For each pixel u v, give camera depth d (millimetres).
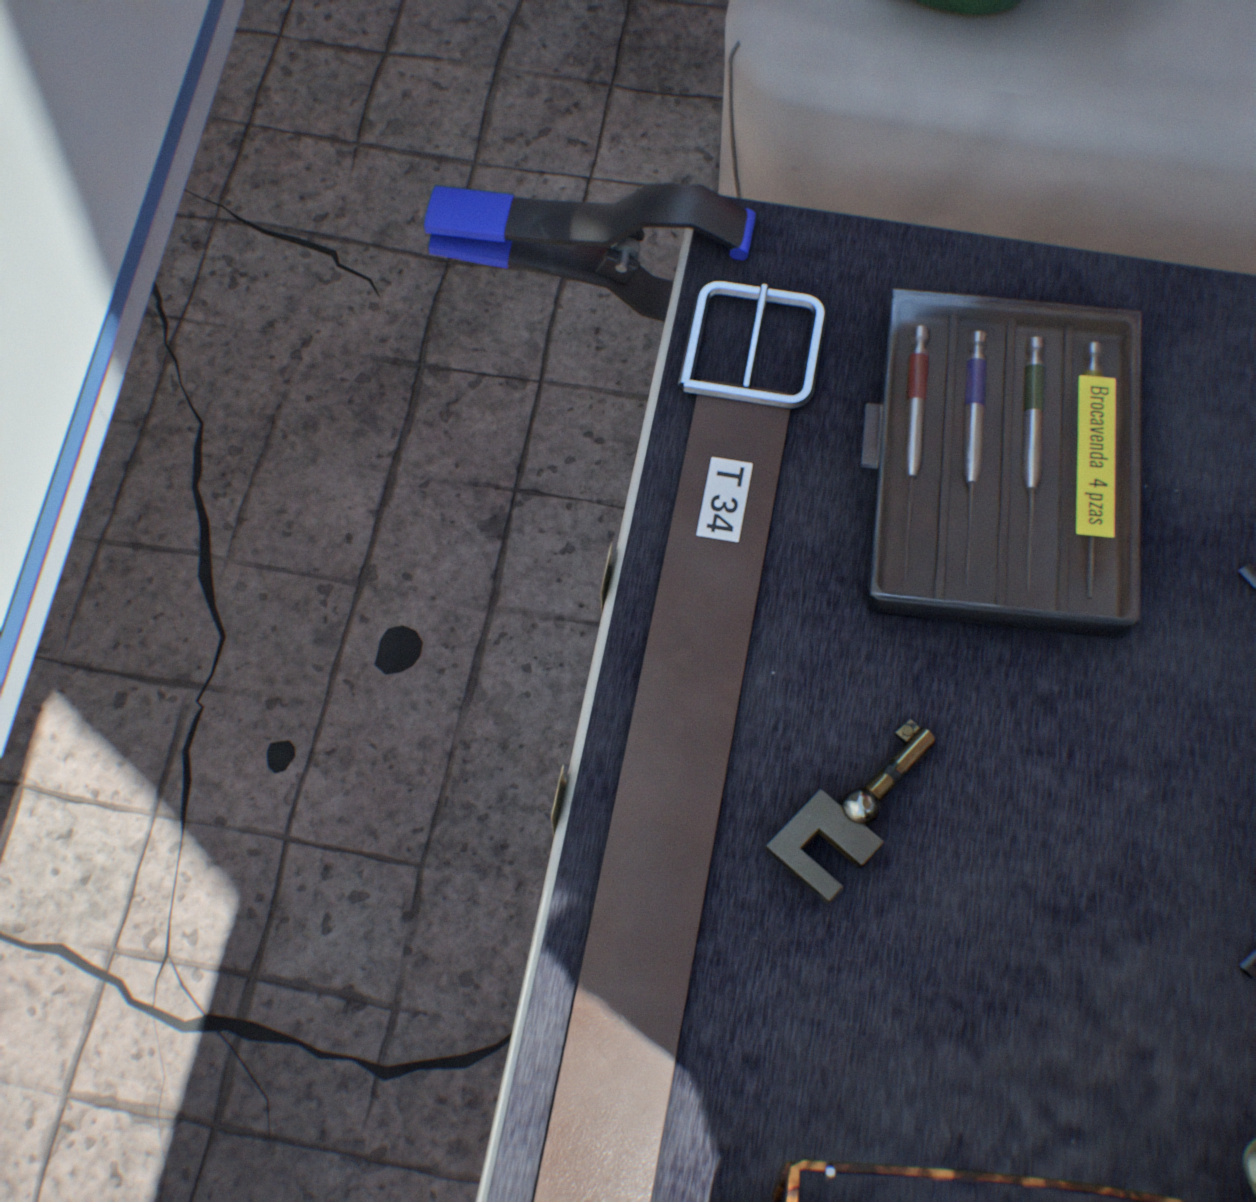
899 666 595
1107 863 567
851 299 655
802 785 578
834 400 638
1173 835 570
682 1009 546
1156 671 594
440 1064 1289
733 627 598
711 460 624
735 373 643
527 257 693
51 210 474
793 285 658
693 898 560
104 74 495
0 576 474
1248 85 693
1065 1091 538
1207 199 708
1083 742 584
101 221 507
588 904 563
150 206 559
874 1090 539
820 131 714
